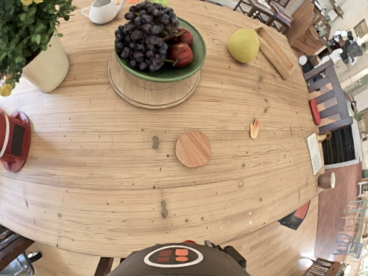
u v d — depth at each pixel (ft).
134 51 0.992
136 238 1.065
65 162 1.069
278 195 1.473
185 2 1.953
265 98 1.769
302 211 2.537
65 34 1.349
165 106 1.340
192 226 1.196
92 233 0.980
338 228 5.064
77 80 1.264
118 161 1.195
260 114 1.674
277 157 1.591
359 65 5.727
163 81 1.063
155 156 1.279
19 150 0.867
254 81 1.794
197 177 1.316
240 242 3.615
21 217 0.760
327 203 5.026
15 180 0.837
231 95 1.628
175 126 1.385
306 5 4.499
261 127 1.629
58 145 1.082
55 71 1.034
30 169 0.936
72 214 0.974
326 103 7.116
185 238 1.154
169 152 1.315
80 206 1.015
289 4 5.266
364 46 3.994
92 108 1.243
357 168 8.008
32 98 1.083
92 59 1.355
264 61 1.991
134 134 1.282
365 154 8.743
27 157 0.949
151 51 0.962
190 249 0.165
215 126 1.480
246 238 3.683
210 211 1.264
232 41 1.557
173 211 1.196
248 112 1.630
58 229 0.889
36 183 0.928
